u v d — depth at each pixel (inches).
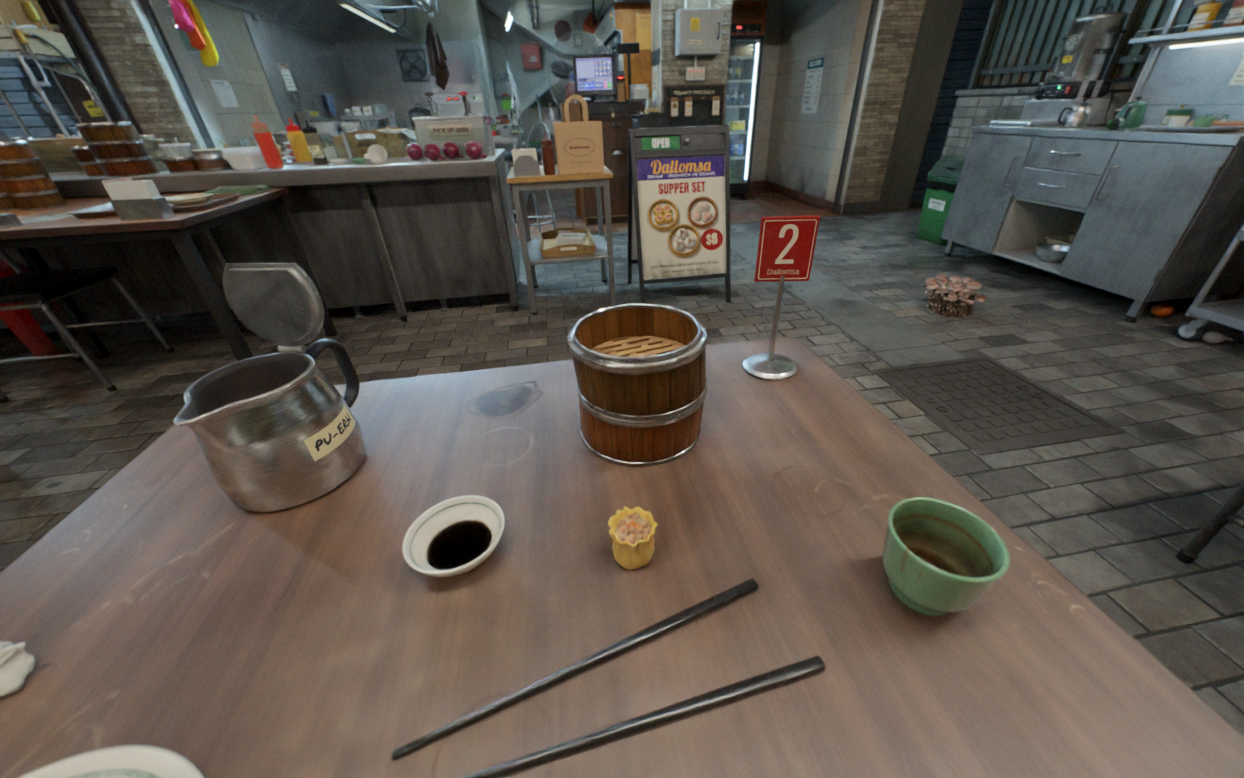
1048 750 9.44
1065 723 9.83
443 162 86.45
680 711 10.01
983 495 54.55
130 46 127.80
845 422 19.27
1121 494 54.07
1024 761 9.29
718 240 105.00
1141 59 107.91
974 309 102.57
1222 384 73.54
